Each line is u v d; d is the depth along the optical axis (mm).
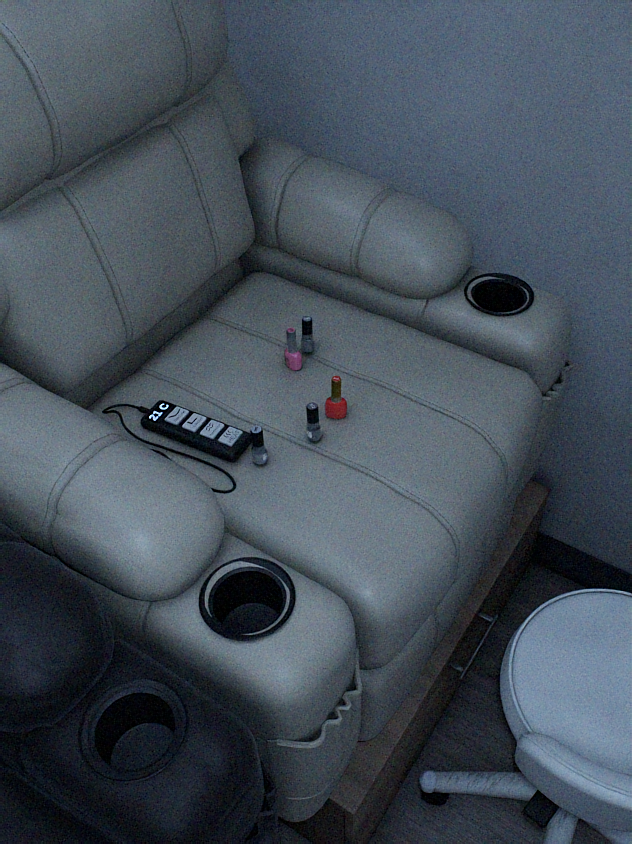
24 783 916
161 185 1249
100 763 874
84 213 1161
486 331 1398
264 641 981
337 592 1089
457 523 1178
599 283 1481
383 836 1624
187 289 1362
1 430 1049
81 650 896
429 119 1471
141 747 959
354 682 1116
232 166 1381
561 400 1547
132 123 1165
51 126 1036
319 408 1294
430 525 1153
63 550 1020
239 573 1055
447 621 1393
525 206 1470
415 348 1383
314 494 1166
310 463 1210
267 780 985
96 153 1171
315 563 1107
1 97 977
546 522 1951
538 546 2011
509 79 1344
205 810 855
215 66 1275
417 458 1213
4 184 1028
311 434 1224
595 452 1732
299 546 1120
